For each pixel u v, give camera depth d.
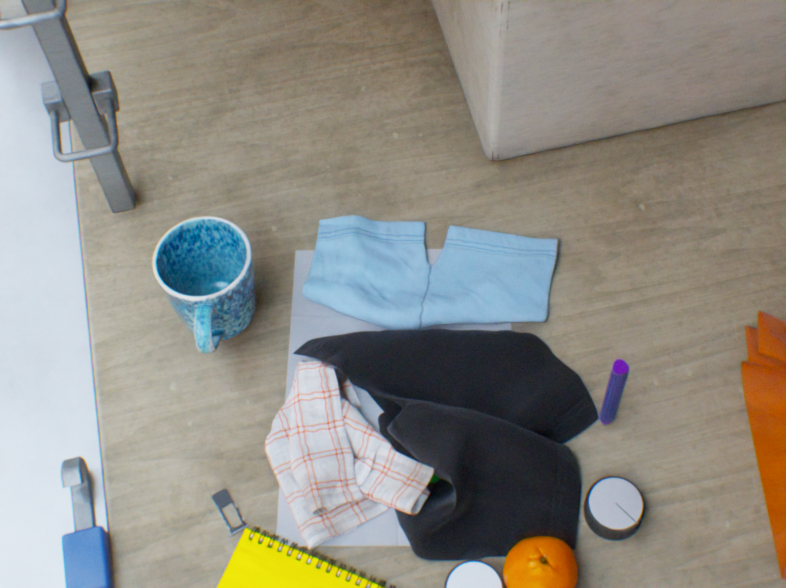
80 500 0.963
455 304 1.036
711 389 1.008
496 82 1.043
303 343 1.044
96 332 1.058
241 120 1.191
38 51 1.250
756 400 0.998
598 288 1.068
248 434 0.998
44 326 1.061
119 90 1.219
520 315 1.039
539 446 0.946
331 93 1.207
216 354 1.042
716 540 0.934
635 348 1.032
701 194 1.122
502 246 1.093
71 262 1.099
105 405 1.017
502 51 1.008
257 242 1.107
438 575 0.926
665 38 1.045
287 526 0.951
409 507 0.921
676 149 1.153
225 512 0.960
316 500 0.939
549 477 0.949
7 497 0.971
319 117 1.190
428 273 1.075
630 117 1.135
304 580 0.918
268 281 1.083
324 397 0.987
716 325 1.043
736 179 1.131
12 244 1.112
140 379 1.030
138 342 1.051
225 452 0.989
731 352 1.027
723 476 0.964
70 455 0.990
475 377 1.006
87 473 0.972
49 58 0.940
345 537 0.944
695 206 1.115
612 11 0.997
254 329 1.055
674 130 1.167
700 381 1.013
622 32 1.024
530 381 1.003
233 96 1.209
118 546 0.947
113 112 0.989
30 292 1.082
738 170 1.137
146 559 0.940
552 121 1.110
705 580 0.917
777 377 0.998
